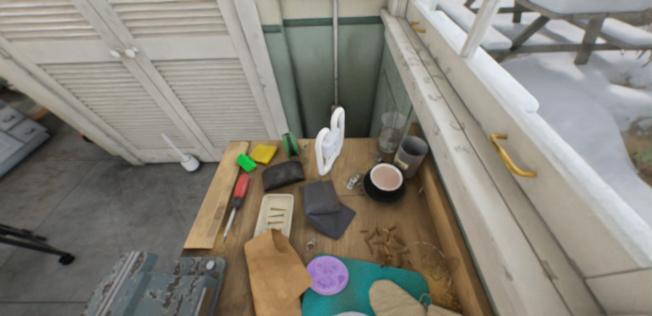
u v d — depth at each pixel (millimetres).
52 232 1439
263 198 554
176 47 1032
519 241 282
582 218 250
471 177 349
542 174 298
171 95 1255
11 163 1829
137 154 1709
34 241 1304
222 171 621
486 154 380
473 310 371
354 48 1103
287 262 455
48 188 1677
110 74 1157
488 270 337
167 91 1233
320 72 1211
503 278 267
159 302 361
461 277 405
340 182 602
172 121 1440
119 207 1547
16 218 1515
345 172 624
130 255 373
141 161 1775
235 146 686
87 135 1527
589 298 239
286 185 592
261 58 1054
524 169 326
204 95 1265
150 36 1004
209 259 465
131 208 1539
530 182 316
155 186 1658
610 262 225
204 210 541
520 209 311
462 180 350
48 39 1016
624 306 214
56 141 2030
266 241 438
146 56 1068
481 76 431
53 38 1015
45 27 967
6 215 1533
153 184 1671
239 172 636
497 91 396
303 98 1354
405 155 535
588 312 231
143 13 932
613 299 223
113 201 1582
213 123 1457
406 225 516
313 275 442
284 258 458
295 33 1044
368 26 1019
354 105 1399
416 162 541
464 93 473
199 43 1017
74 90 1235
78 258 1323
